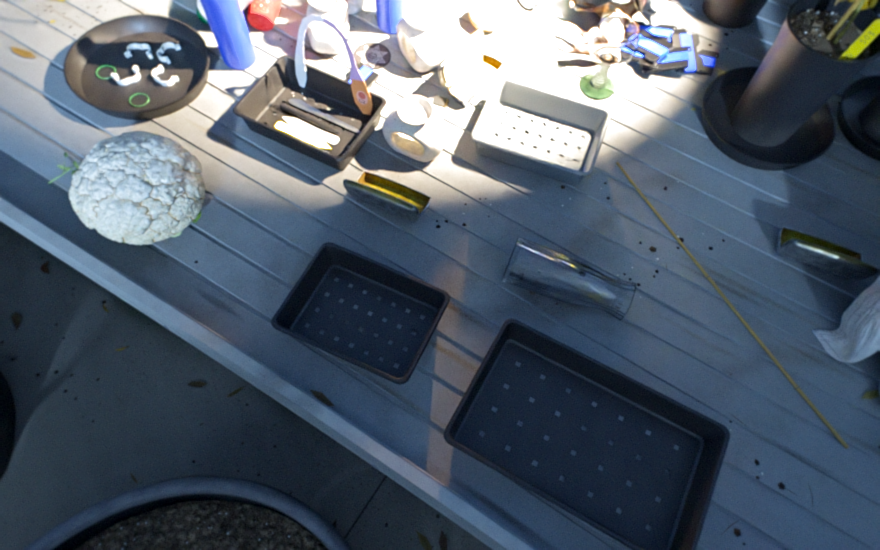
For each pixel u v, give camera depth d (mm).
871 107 1173
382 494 1545
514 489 850
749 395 936
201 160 1075
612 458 874
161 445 1571
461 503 795
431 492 799
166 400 1623
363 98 1112
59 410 1598
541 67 1232
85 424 1585
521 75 1223
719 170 1137
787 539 844
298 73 1140
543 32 1278
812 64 973
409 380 913
